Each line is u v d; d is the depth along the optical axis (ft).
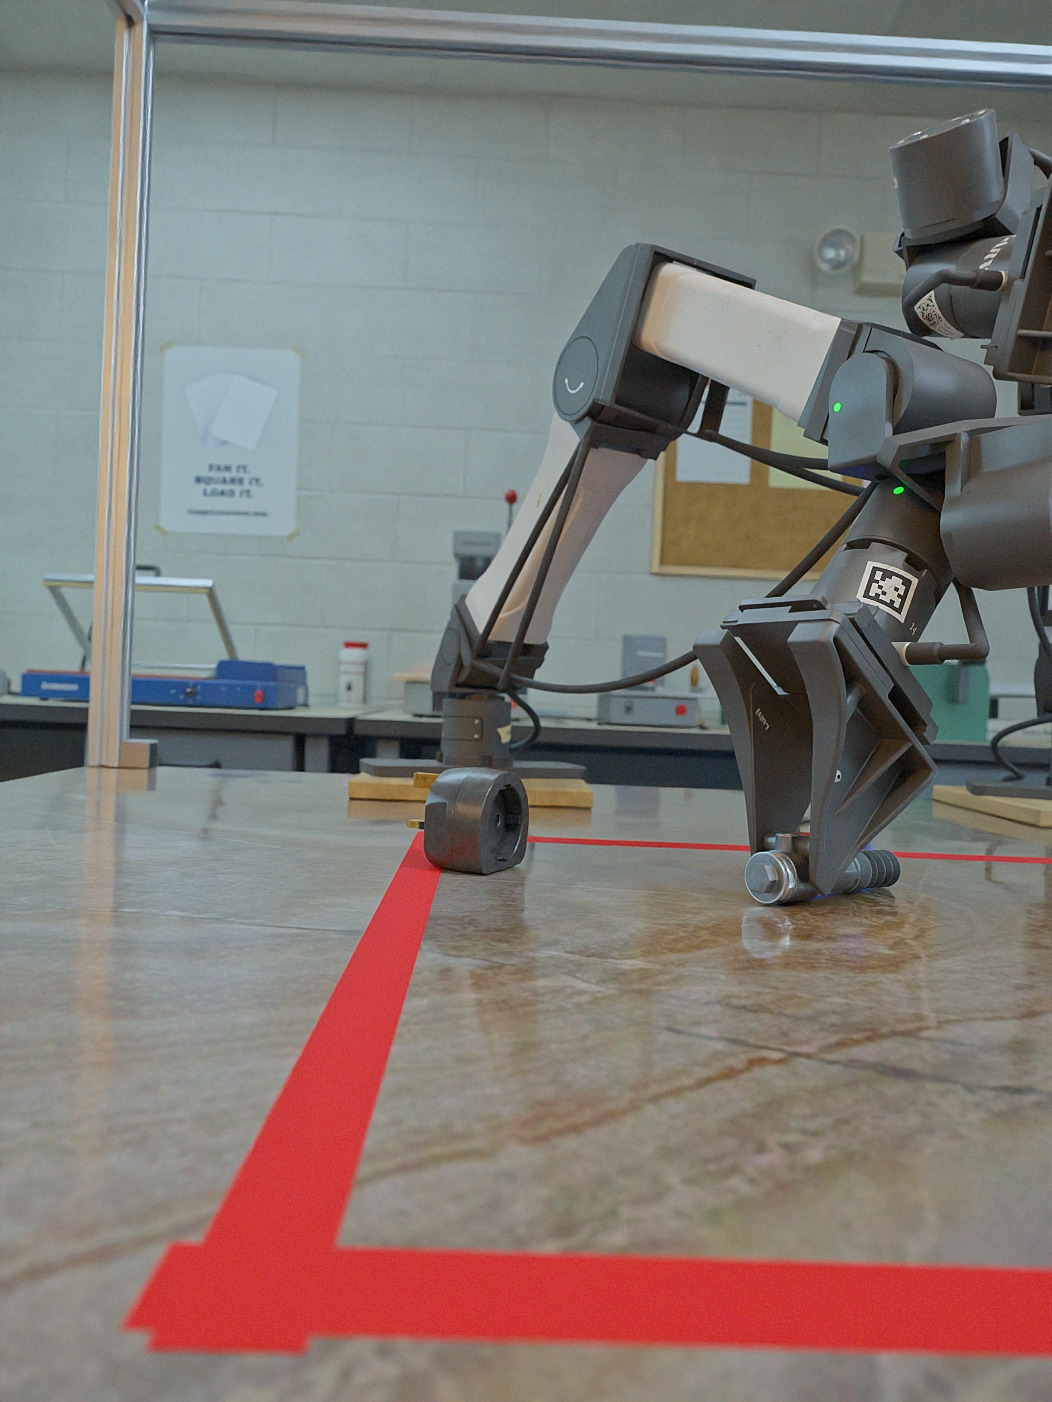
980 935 1.355
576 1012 0.956
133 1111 0.698
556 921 1.329
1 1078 0.744
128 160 3.186
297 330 9.590
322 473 9.611
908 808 2.995
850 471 1.652
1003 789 2.951
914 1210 0.608
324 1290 0.502
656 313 2.106
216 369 9.579
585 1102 0.747
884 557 1.555
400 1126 0.693
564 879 1.628
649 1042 0.882
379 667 9.644
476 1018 0.926
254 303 9.580
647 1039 0.889
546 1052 0.847
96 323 9.557
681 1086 0.786
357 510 9.621
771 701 1.598
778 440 9.639
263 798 2.546
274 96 9.558
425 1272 0.521
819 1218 0.594
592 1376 0.448
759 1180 0.638
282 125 9.563
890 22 8.357
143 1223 0.557
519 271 9.618
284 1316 0.479
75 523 9.578
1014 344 1.689
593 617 9.672
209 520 9.596
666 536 9.635
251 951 1.119
